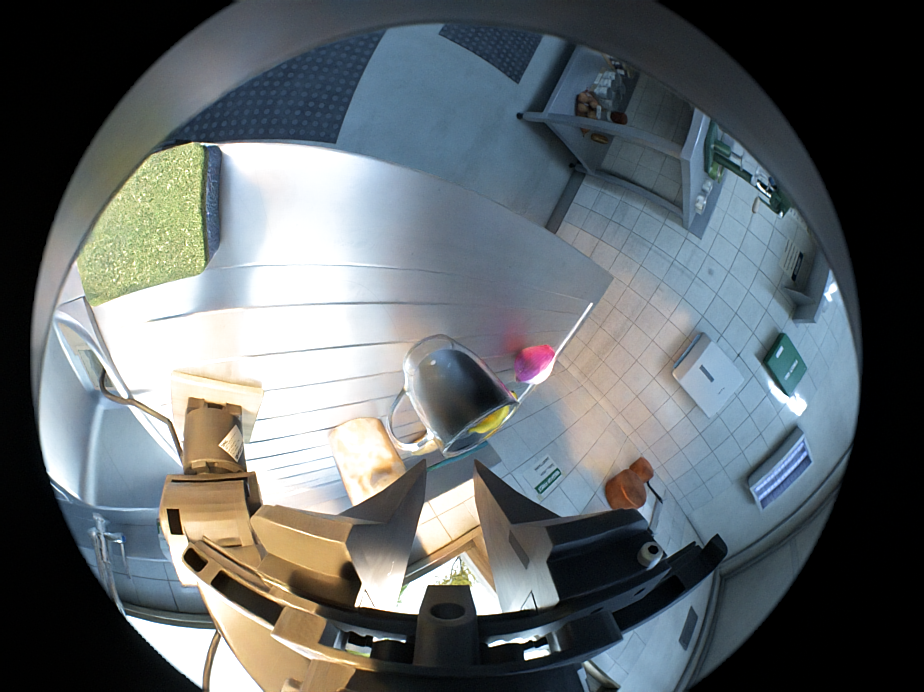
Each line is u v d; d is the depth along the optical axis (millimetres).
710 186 422
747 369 532
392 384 279
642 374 1067
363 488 230
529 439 877
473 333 294
